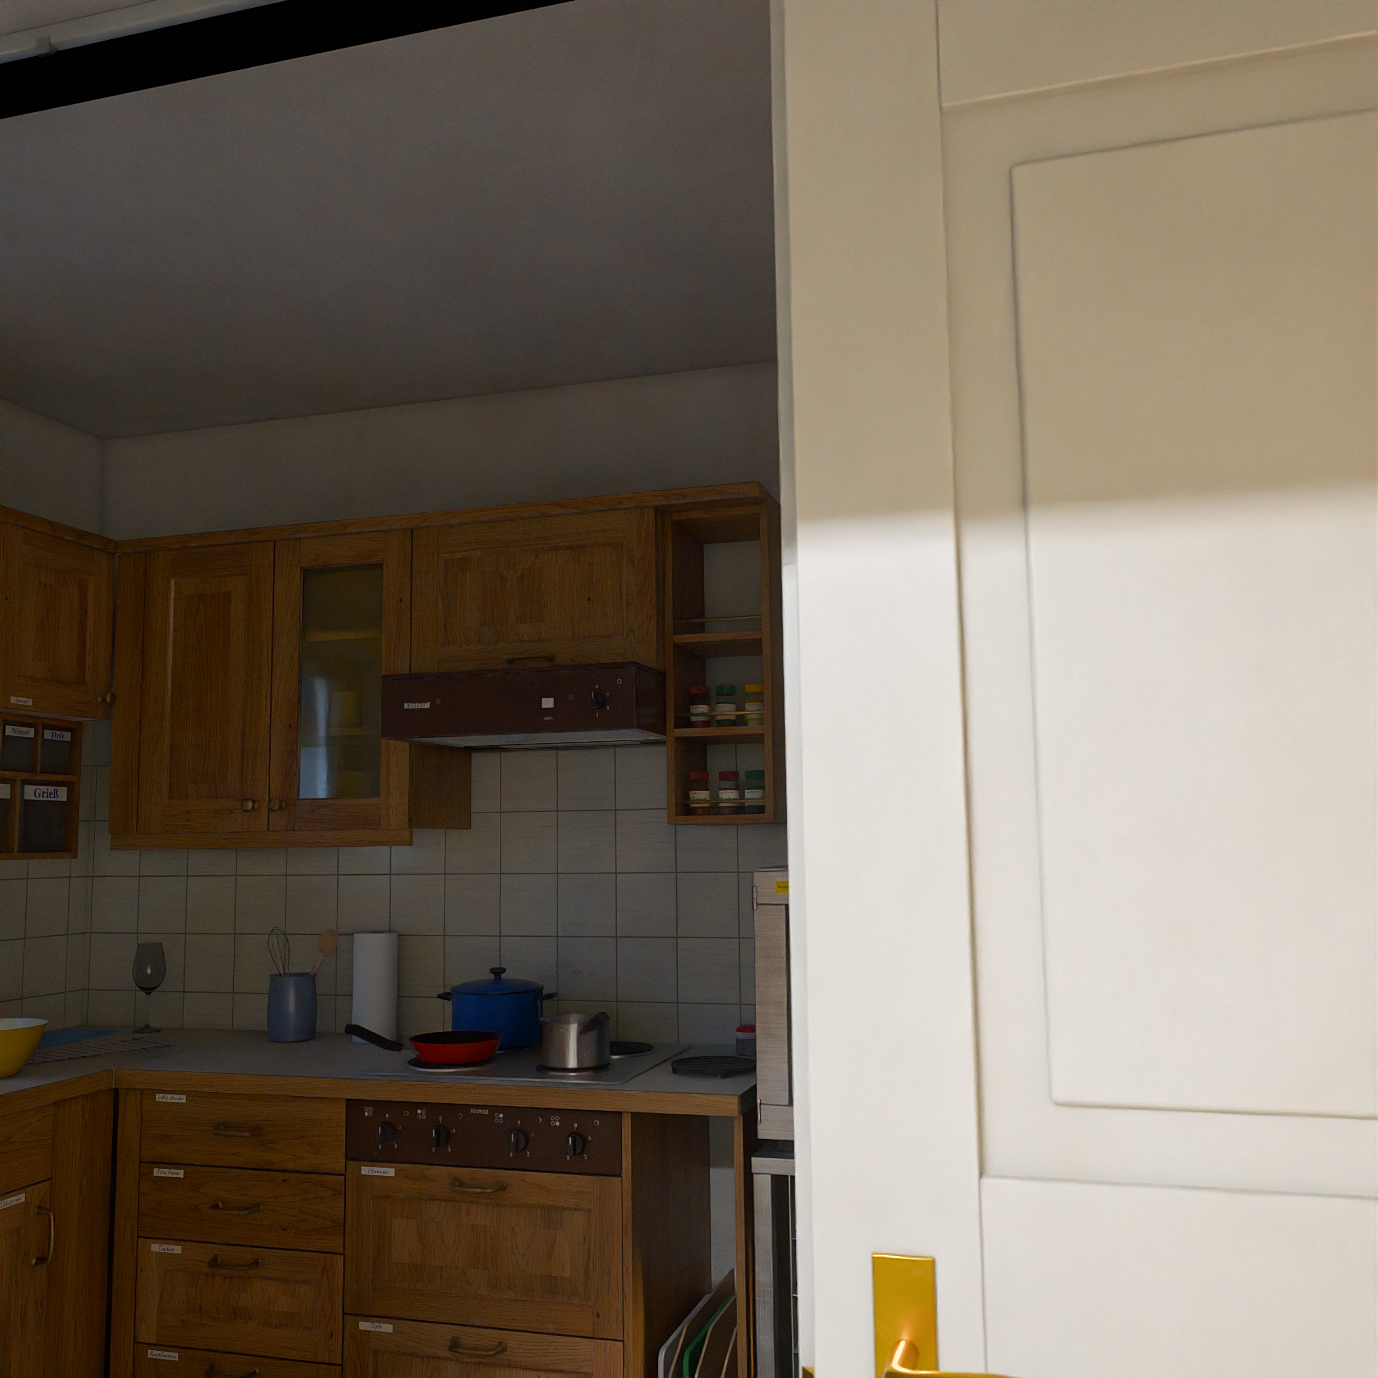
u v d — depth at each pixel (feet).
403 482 11.623
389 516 10.309
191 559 10.842
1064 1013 2.808
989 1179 2.799
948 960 2.868
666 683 9.757
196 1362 9.139
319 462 11.893
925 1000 2.873
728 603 10.648
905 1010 2.883
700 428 10.876
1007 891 2.887
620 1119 8.457
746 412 10.775
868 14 3.151
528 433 11.323
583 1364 8.358
